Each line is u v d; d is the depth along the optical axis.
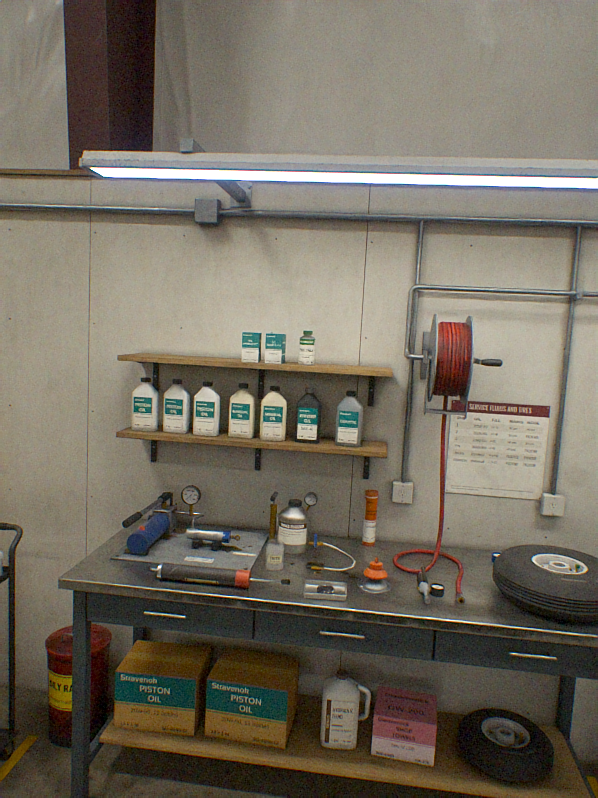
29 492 2.905
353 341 2.636
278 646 2.826
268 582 2.142
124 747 2.652
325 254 2.613
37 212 2.756
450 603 2.116
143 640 2.710
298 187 2.598
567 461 2.576
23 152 3.596
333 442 2.582
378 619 2.023
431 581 2.293
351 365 2.642
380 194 2.559
